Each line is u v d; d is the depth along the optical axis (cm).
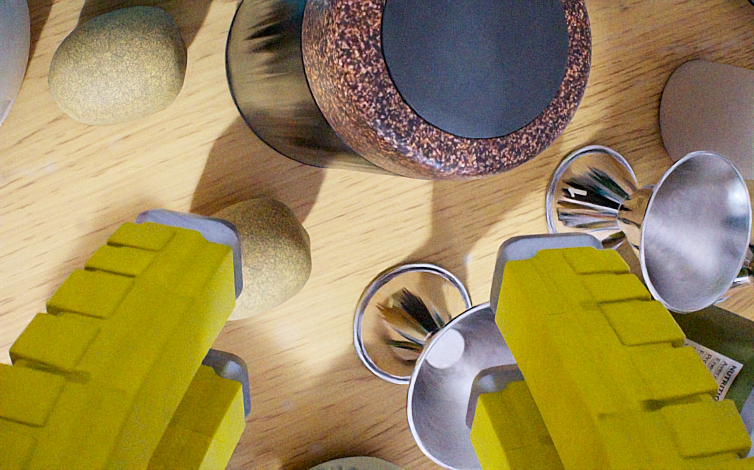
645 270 25.2
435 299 29.2
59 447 7.4
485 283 31.9
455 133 16.0
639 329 10.0
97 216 25.9
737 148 29.2
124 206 26.2
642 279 35.0
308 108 18.0
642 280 35.0
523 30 16.1
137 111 22.4
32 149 24.5
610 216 30.1
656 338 9.8
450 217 30.7
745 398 23.8
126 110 22.0
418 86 15.5
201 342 10.7
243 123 27.1
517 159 16.8
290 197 28.3
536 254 11.7
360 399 31.0
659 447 8.0
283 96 19.5
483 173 16.7
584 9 16.6
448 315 28.7
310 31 16.2
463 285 31.3
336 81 15.6
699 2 33.3
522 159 16.8
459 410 26.6
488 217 31.3
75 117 21.9
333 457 31.1
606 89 32.2
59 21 23.9
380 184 29.4
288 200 28.3
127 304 9.8
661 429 8.3
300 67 17.2
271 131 23.7
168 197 26.7
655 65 33.0
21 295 25.3
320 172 28.5
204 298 10.6
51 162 24.9
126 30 20.9
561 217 31.8
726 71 30.5
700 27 33.6
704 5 33.5
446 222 30.7
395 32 15.1
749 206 26.7
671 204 29.4
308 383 30.0
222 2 25.9
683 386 8.9
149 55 21.1
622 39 32.0
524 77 16.3
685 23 33.2
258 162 27.6
